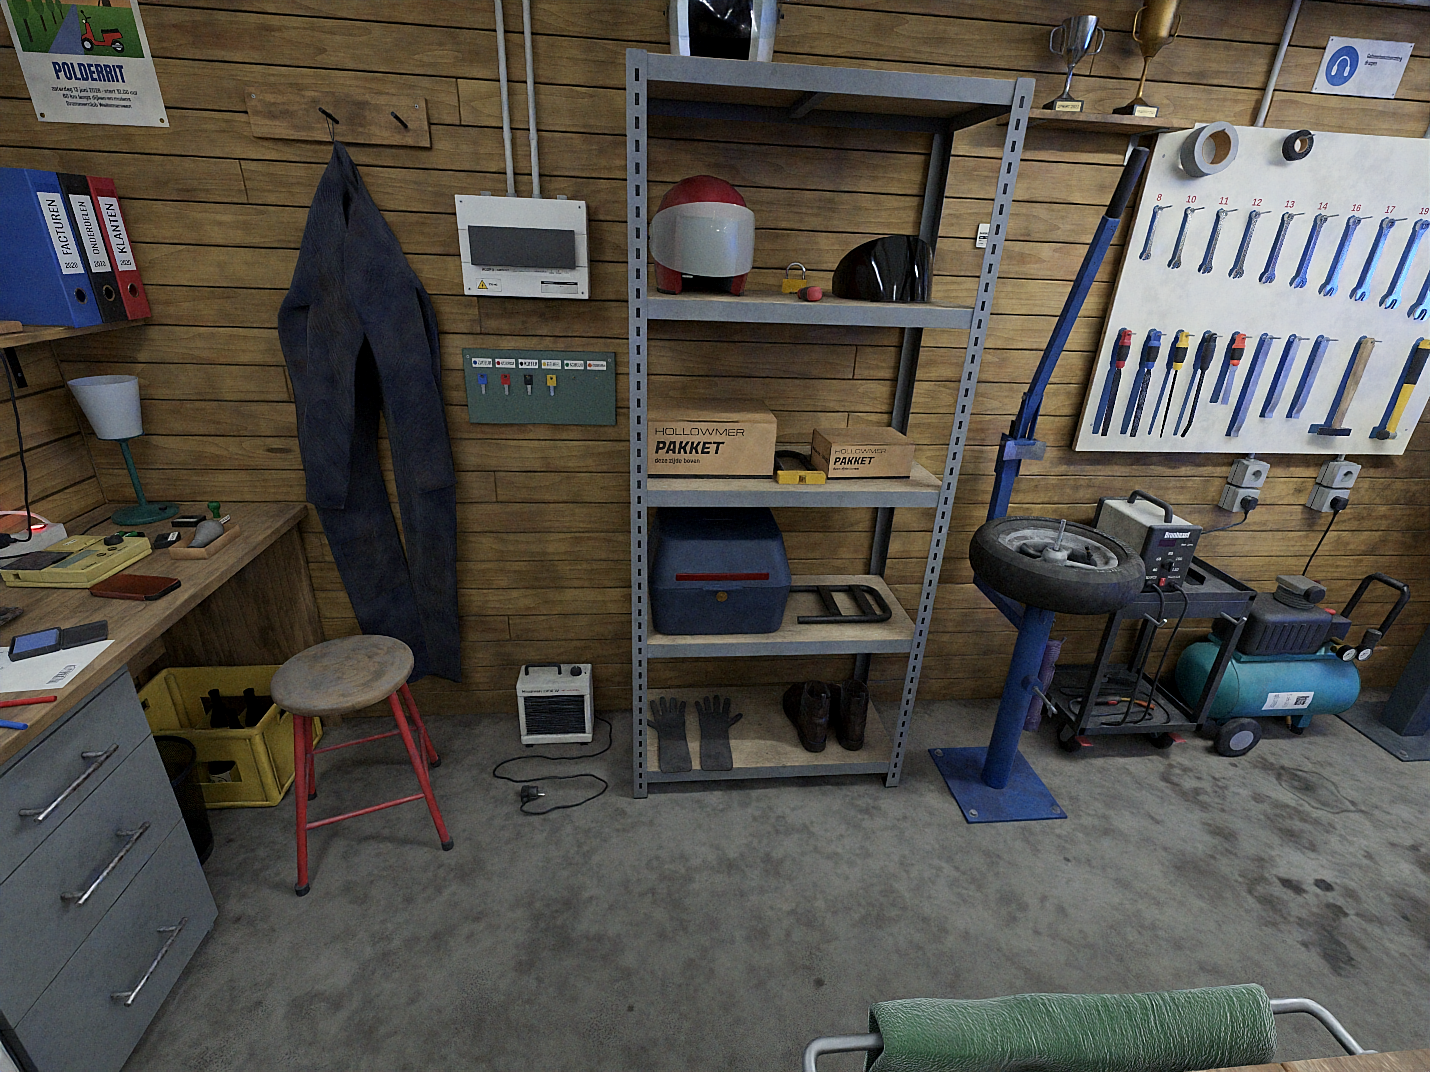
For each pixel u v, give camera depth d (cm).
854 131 166.7
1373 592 242.5
